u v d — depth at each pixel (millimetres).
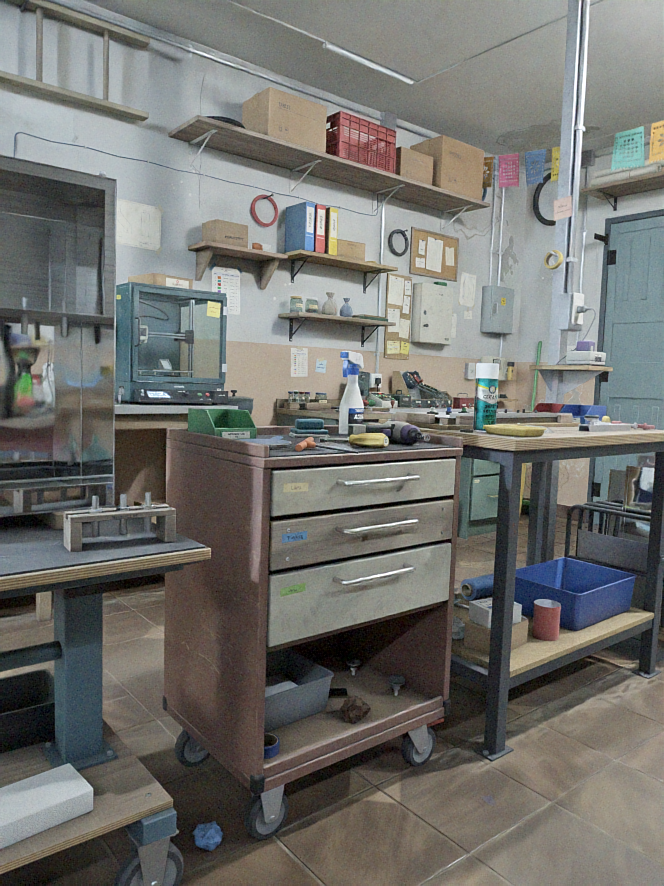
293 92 3697
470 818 1462
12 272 1313
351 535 1392
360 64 3488
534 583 2098
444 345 4643
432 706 1610
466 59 3387
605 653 2409
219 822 1420
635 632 2142
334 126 3569
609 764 1693
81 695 1240
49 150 2937
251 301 3649
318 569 1344
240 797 1509
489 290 4788
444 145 4046
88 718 1252
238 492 1313
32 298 1341
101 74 3046
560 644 1907
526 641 1908
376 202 4143
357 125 3618
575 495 4816
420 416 1919
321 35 3206
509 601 1686
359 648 1876
